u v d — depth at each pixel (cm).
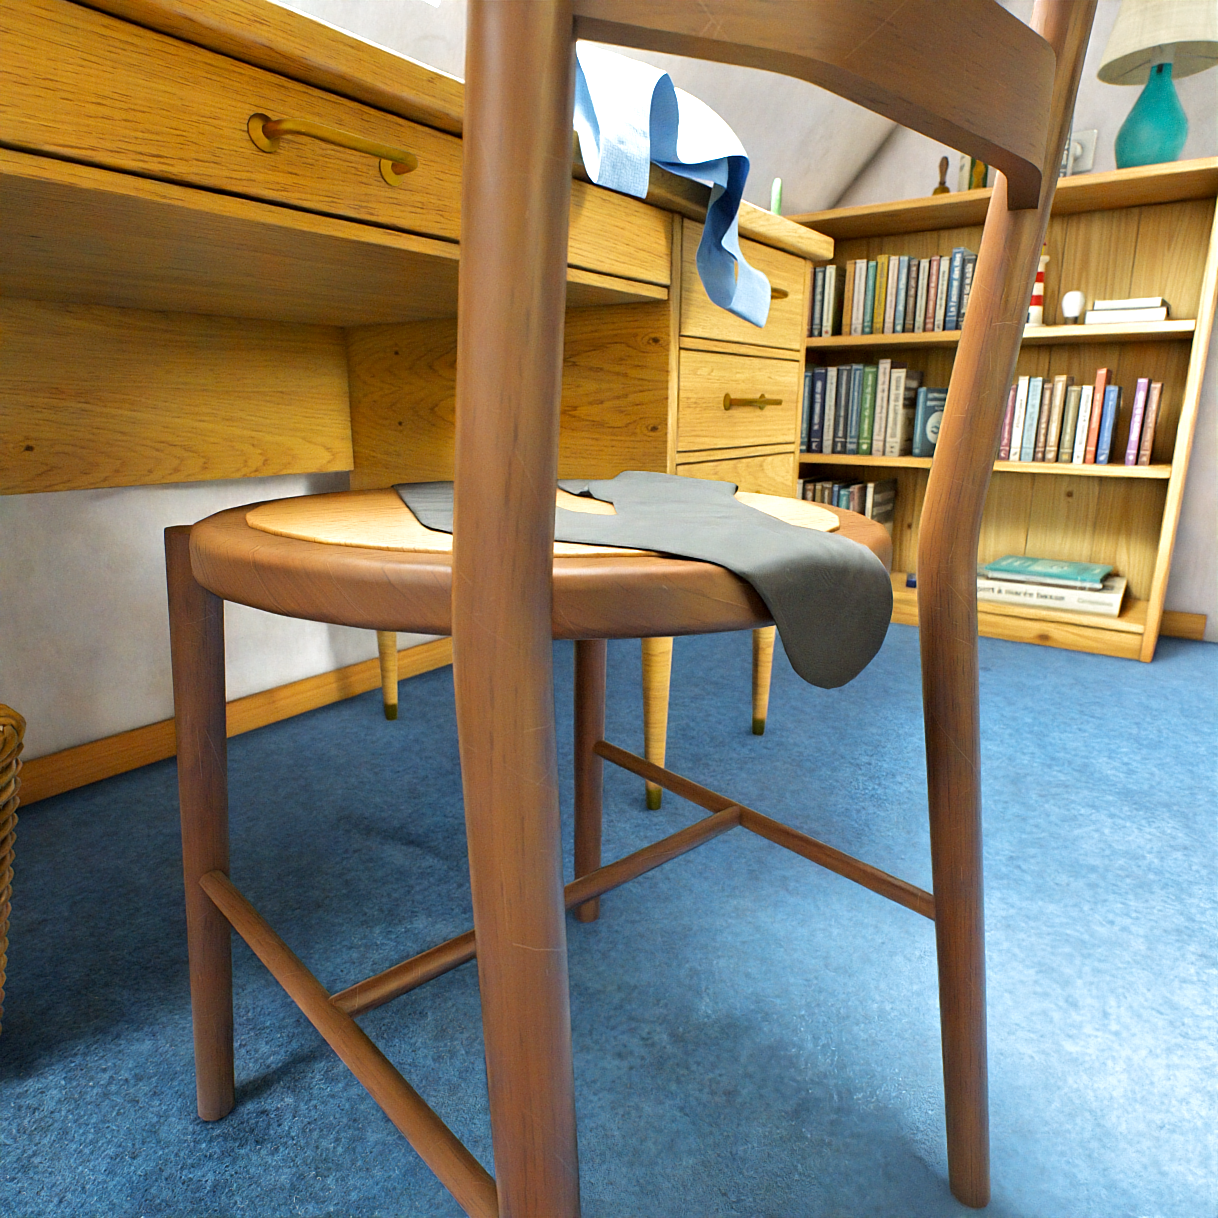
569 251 75.3
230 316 108.6
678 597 32.3
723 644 183.6
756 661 130.0
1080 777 118.4
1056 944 81.7
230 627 130.0
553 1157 28.9
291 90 51.9
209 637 51.9
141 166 45.7
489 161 22.2
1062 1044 68.9
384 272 71.9
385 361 119.2
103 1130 60.5
